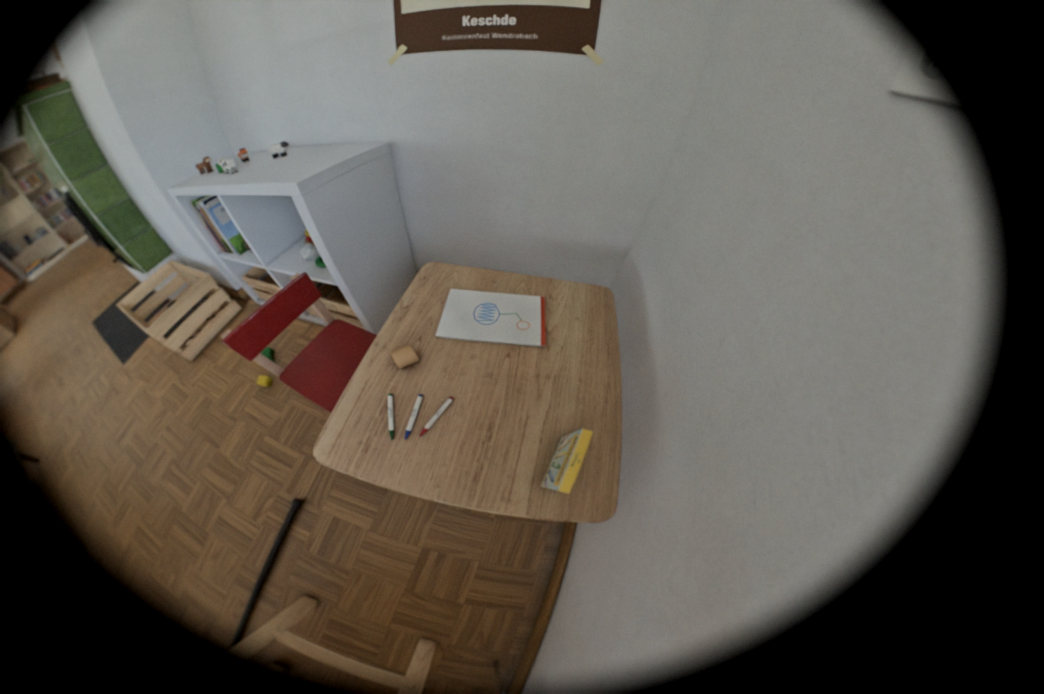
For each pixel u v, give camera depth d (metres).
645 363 0.558
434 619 0.292
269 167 0.609
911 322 0.076
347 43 0.507
